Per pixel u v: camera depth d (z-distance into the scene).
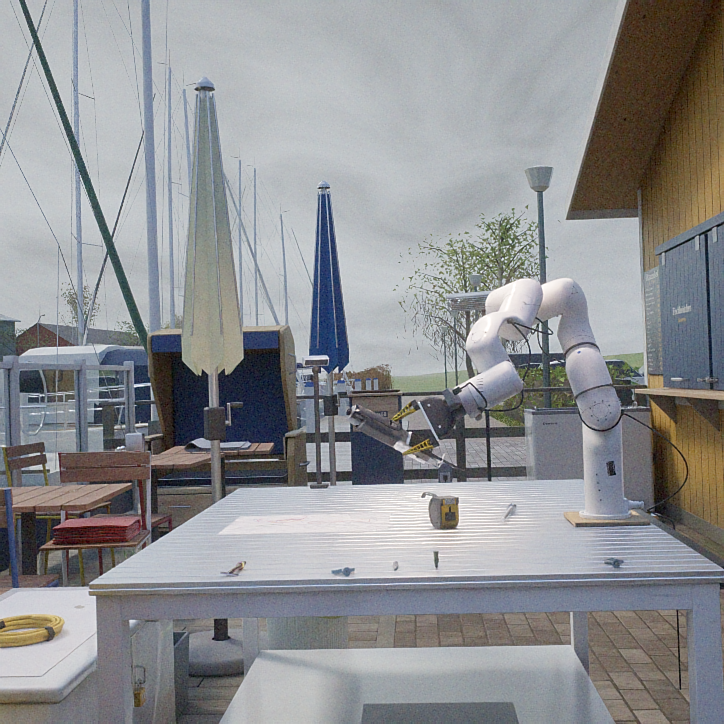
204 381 7.815
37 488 4.188
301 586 1.764
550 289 2.278
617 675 3.607
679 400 6.985
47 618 2.429
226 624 3.983
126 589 1.783
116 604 1.793
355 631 4.347
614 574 1.736
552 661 3.037
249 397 7.793
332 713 2.632
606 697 3.369
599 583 1.733
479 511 2.552
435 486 3.161
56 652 2.213
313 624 3.521
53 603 2.715
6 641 2.268
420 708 2.273
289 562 1.929
